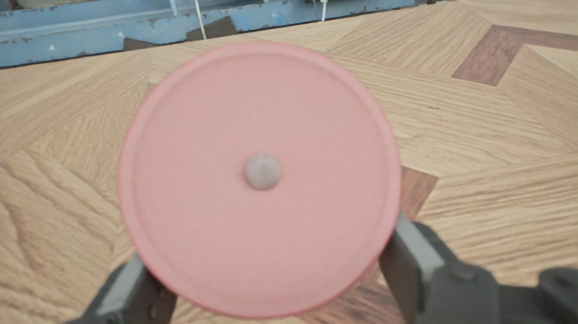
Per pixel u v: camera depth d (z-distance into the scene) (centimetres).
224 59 11.8
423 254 9.9
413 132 42.0
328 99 12.0
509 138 40.0
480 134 40.8
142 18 128.9
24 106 53.5
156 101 11.4
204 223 11.1
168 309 12.1
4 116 51.9
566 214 32.2
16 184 41.1
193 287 10.3
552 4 64.2
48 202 38.6
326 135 11.9
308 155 11.9
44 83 58.3
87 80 57.9
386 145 11.4
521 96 45.4
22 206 38.5
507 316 8.2
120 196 10.7
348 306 27.7
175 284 10.3
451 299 8.0
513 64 51.0
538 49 53.4
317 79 12.0
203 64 11.7
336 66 11.9
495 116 42.9
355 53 57.2
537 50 53.2
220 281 10.5
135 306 9.8
